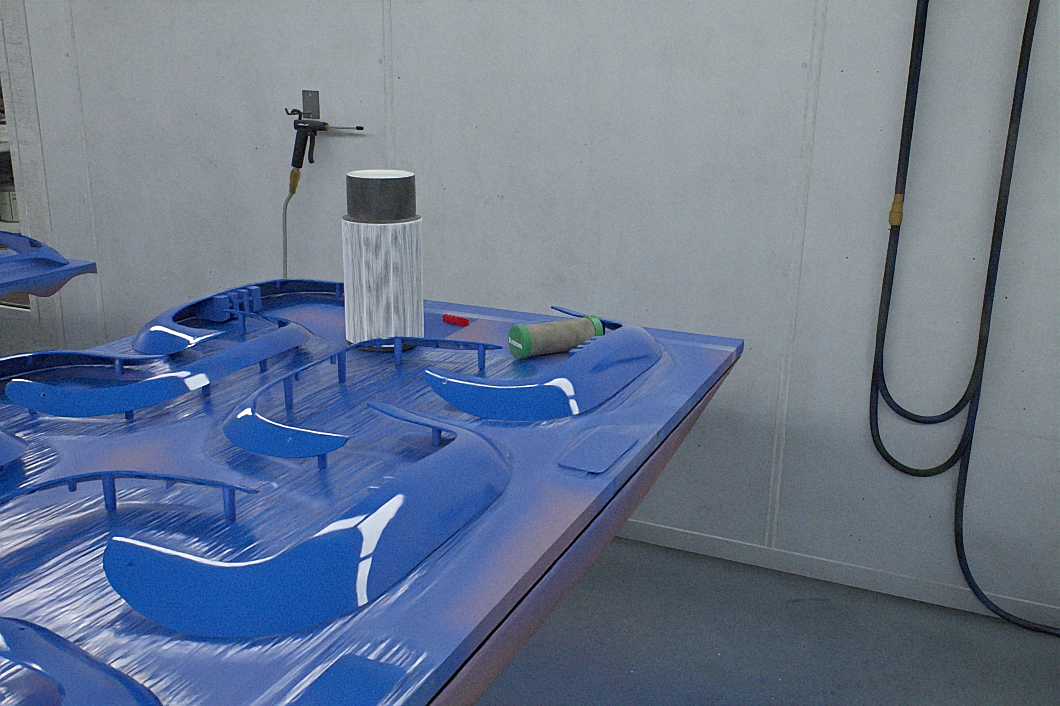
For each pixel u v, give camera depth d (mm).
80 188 3043
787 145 2197
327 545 797
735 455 2421
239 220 2838
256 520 922
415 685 688
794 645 2133
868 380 2252
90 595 794
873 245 2177
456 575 831
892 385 2234
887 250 2126
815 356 2286
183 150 2855
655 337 1537
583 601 2284
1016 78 1937
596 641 2131
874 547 2341
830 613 2258
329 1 2555
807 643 2141
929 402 2212
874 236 2172
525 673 2018
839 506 2350
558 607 2257
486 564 849
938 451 2230
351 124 2617
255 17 2653
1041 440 2141
